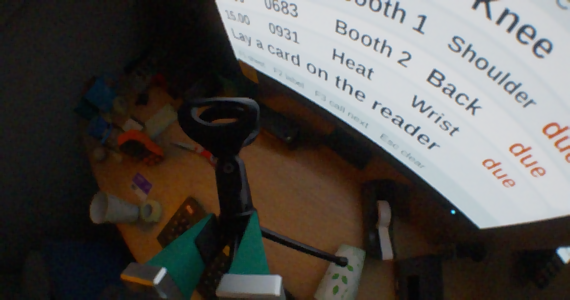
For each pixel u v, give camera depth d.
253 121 0.130
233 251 0.119
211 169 0.448
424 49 0.118
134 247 0.393
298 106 0.490
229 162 0.136
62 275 0.248
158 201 0.430
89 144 0.518
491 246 0.332
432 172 0.221
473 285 0.315
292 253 0.378
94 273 0.335
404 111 0.185
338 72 0.208
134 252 0.389
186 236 0.107
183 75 0.418
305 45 0.205
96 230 0.957
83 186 0.754
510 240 0.284
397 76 0.158
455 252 0.290
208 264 0.173
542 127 0.080
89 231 0.905
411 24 0.109
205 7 0.488
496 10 0.060
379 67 0.164
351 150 0.434
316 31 0.177
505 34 0.066
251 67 0.334
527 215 0.132
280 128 0.402
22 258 0.479
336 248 0.376
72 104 0.479
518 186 0.126
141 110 0.537
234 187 0.136
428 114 0.164
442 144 0.177
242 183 0.137
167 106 0.509
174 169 0.455
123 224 0.414
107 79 0.609
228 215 0.131
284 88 0.323
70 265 0.283
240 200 0.134
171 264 0.083
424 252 0.356
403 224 0.380
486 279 0.314
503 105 0.098
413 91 0.158
